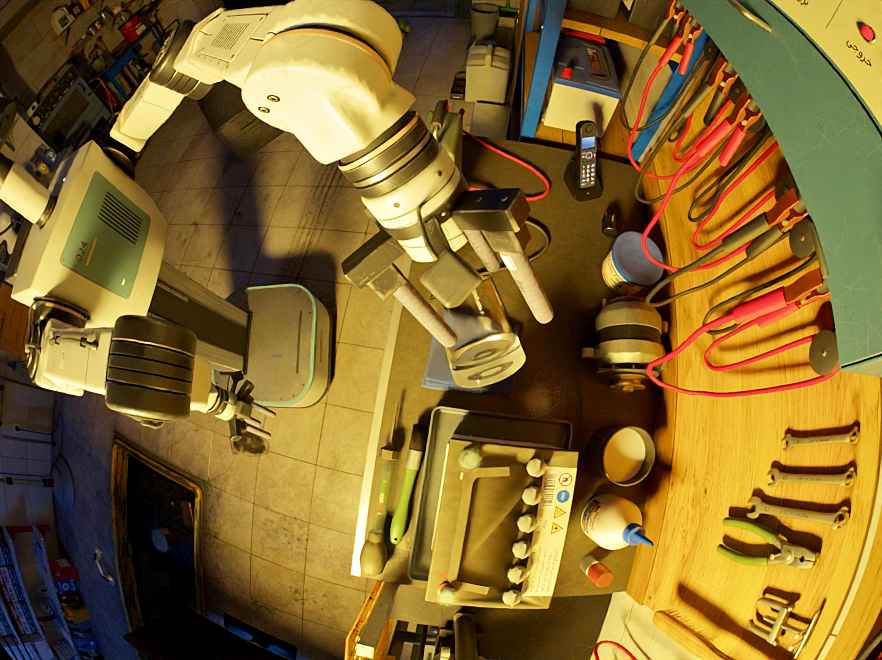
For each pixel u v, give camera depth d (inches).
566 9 19.21
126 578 41.17
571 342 25.03
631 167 30.23
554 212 28.38
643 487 21.60
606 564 19.86
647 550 18.57
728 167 16.03
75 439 50.76
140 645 20.09
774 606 5.88
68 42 32.10
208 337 38.73
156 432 53.39
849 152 3.44
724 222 16.94
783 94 5.35
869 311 3.40
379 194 8.06
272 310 50.41
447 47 86.35
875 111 2.05
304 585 45.93
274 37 4.80
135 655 30.20
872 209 3.07
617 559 19.93
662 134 24.78
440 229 8.14
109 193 15.49
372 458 22.68
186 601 68.94
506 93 78.61
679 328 21.84
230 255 65.04
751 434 12.57
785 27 3.99
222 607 42.44
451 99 77.70
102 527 44.25
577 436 22.98
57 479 42.44
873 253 3.22
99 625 30.63
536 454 16.45
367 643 12.68
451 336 12.69
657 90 25.68
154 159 77.25
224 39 7.21
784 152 6.01
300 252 64.78
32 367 9.56
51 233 10.51
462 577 14.50
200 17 75.56
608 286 26.35
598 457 20.22
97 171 13.89
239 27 6.85
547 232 27.77
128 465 52.15
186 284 34.33
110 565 40.83
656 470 21.06
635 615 16.86
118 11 44.06
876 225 3.02
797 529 7.27
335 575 46.92
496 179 29.40
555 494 15.77
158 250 21.97
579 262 26.96
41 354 9.53
